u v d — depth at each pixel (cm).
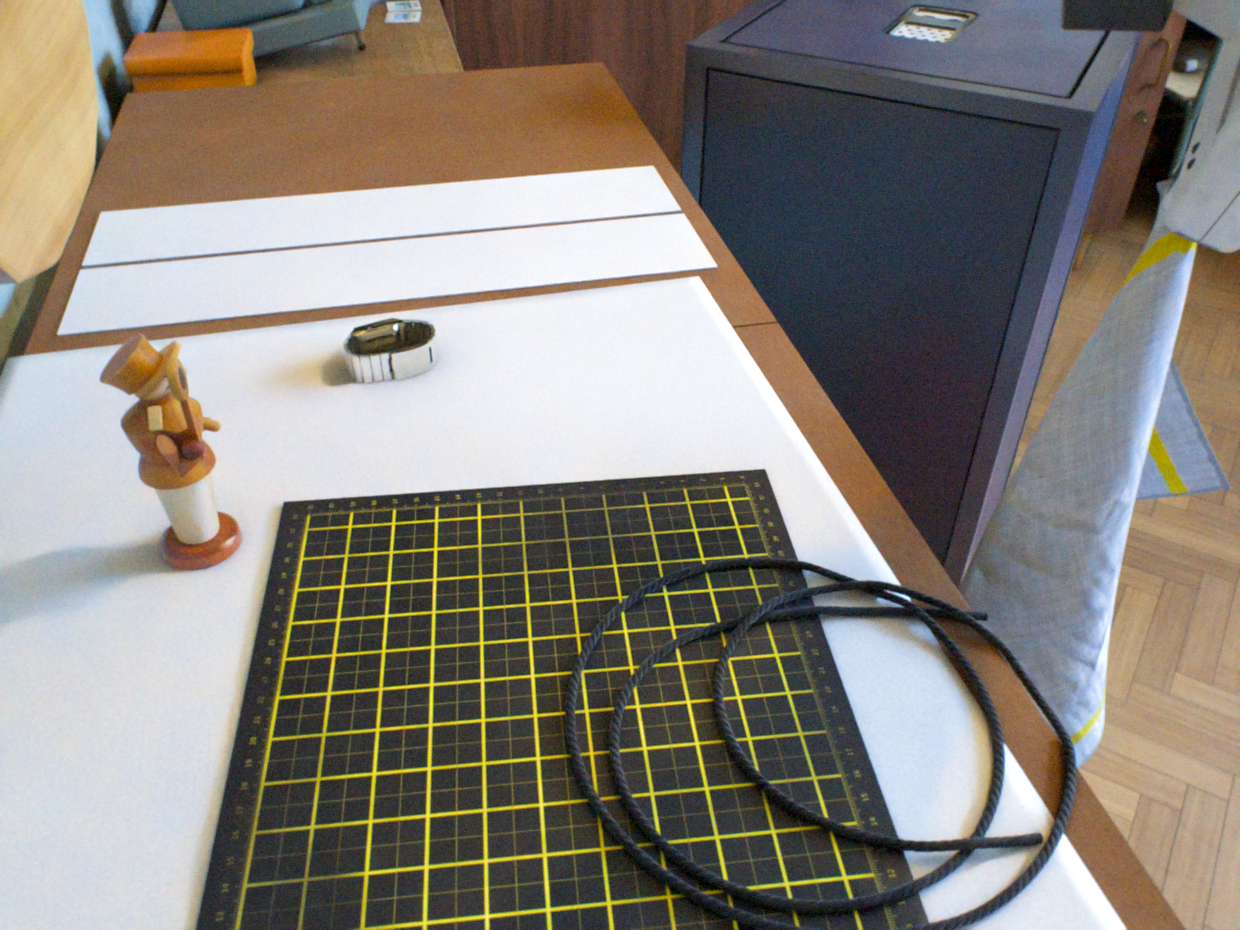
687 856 46.8
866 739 52.1
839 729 52.3
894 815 48.7
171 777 50.1
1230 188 47.2
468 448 70.3
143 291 86.5
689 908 44.9
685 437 71.5
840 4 127.9
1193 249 60.5
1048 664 74.2
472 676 54.7
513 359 79.0
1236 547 180.3
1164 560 177.6
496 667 55.2
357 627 57.3
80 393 75.1
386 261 90.9
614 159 109.3
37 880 45.9
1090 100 102.1
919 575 61.3
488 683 54.4
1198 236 49.3
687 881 45.8
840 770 50.4
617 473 68.4
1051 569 70.7
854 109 110.5
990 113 104.1
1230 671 158.6
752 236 124.4
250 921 44.3
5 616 58.1
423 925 44.2
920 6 128.3
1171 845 135.7
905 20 123.3
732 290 87.7
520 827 47.8
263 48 139.8
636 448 70.5
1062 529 69.2
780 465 69.2
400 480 67.7
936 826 48.3
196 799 49.1
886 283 119.6
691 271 90.2
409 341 79.9
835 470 68.9
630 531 63.6
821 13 124.8
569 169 107.2
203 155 109.3
